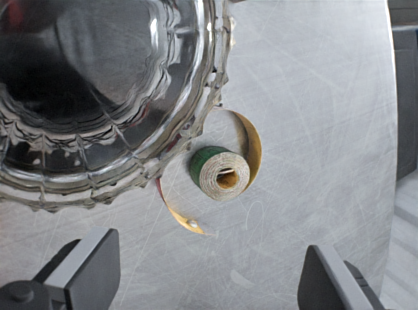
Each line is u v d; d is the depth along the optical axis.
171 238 0.226
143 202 0.211
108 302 0.086
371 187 0.291
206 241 0.238
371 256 0.330
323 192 0.267
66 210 0.193
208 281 0.250
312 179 0.257
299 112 0.234
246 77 0.211
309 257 0.091
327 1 0.215
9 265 0.187
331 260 0.081
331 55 0.230
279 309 0.296
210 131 0.213
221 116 0.213
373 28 0.238
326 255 0.084
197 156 0.209
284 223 0.260
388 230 0.328
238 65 0.206
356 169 0.275
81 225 0.199
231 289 0.262
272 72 0.216
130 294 0.228
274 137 0.232
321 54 0.227
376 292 0.368
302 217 0.266
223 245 0.244
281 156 0.239
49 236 0.193
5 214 0.177
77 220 0.197
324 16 0.218
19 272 0.191
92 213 0.200
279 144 0.235
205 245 0.238
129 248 0.217
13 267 0.188
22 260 0.190
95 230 0.089
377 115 0.267
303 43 0.218
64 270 0.066
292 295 0.296
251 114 0.220
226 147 0.221
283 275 0.280
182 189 0.218
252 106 0.219
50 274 0.069
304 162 0.249
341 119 0.251
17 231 0.183
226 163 0.200
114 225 0.208
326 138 0.251
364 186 0.286
